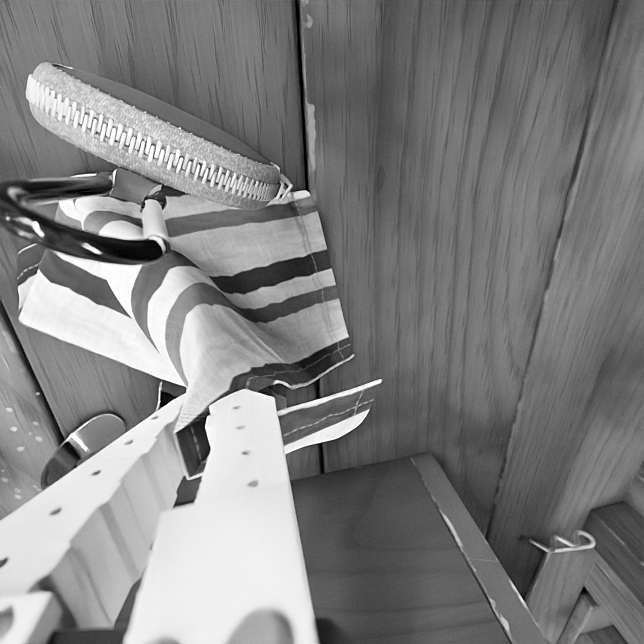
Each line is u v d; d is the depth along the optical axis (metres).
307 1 0.168
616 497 0.405
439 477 0.289
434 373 0.277
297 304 0.227
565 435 0.340
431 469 0.296
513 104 0.205
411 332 0.257
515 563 0.422
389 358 0.262
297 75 0.179
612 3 0.193
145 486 0.083
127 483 0.077
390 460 0.306
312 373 0.213
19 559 0.059
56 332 0.191
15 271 0.191
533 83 0.202
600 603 0.513
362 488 0.284
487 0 0.181
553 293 0.267
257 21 0.167
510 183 0.224
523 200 0.231
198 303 0.119
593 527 0.402
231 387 0.104
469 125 0.205
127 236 0.143
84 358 0.218
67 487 0.074
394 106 0.193
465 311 0.258
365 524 0.258
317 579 0.229
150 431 0.091
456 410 0.298
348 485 0.286
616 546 0.377
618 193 0.242
